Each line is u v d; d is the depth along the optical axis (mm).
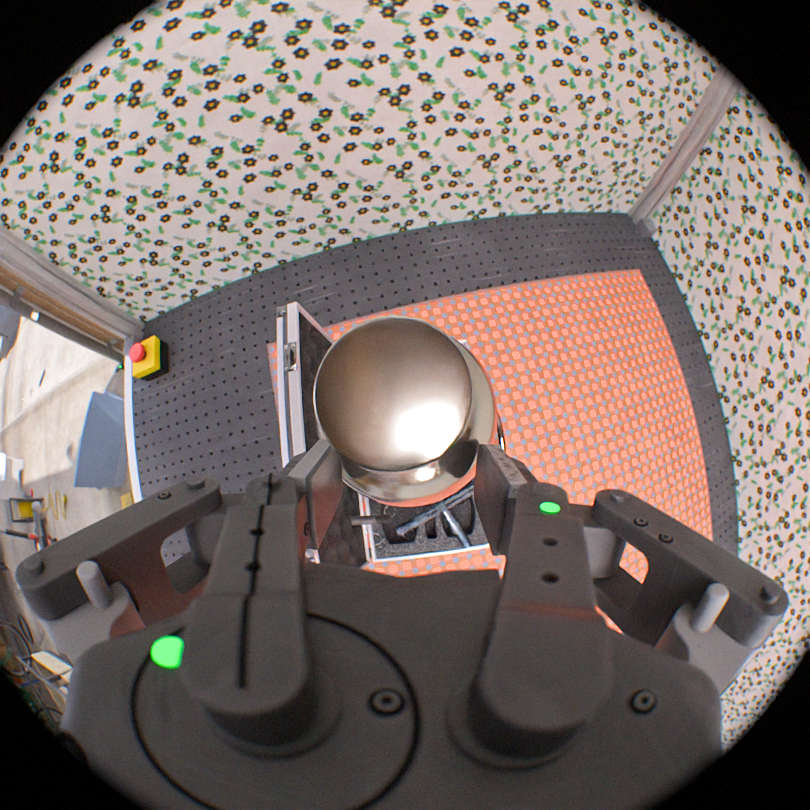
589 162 463
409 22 189
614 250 612
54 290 347
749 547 426
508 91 311
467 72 278
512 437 552
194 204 396
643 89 244
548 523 51
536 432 551
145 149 253
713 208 373
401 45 227
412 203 554
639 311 583
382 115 345
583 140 405
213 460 568
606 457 536
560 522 51
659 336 571
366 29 194
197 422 582
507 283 603
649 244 615
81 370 1536
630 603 55
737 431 488
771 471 374
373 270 618
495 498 89
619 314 583
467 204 580
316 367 415
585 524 67
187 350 610
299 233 559
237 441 572
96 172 233
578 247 615
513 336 582
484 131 396
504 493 82
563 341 577
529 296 595
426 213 590
